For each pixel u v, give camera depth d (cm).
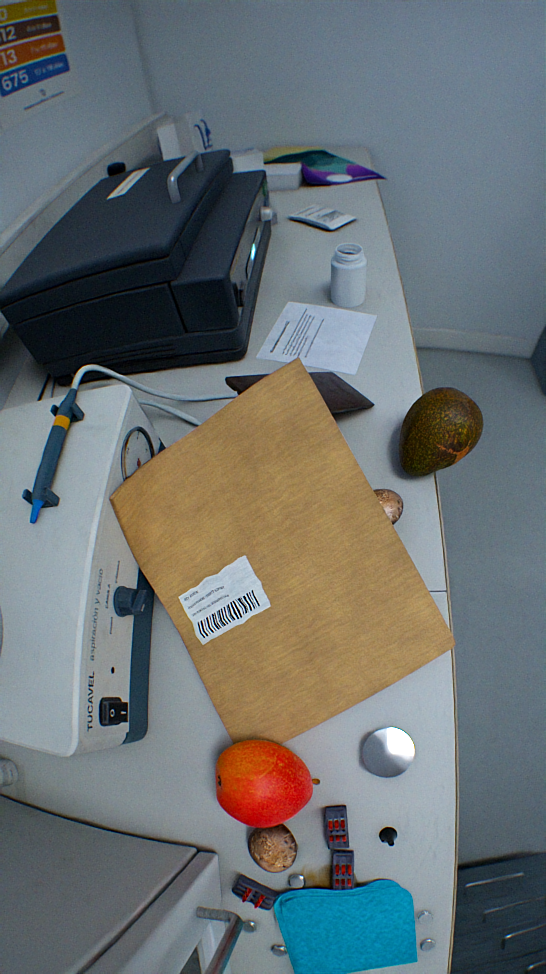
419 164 84.8
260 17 33.9
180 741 32.5
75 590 24.2
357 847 29.6
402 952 25.2
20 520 25.9
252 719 33.0
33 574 24.5
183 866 24.5
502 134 69.5
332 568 34.6
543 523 137.8
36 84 18.8
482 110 62.7
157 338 40.8
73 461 27.5
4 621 23.2
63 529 25.6
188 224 33.2
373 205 62.2
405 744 31.9
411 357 46.8
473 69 49.2
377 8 32.2
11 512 26.1
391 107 65.8
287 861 26.5
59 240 31.7
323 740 32.9
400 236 112.6
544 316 141.3
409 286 134.2
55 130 31.5
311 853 29.4
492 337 155.7
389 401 44.3
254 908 27.2
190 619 35.1
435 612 34.5
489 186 89.2
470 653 122.9
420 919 26.4
